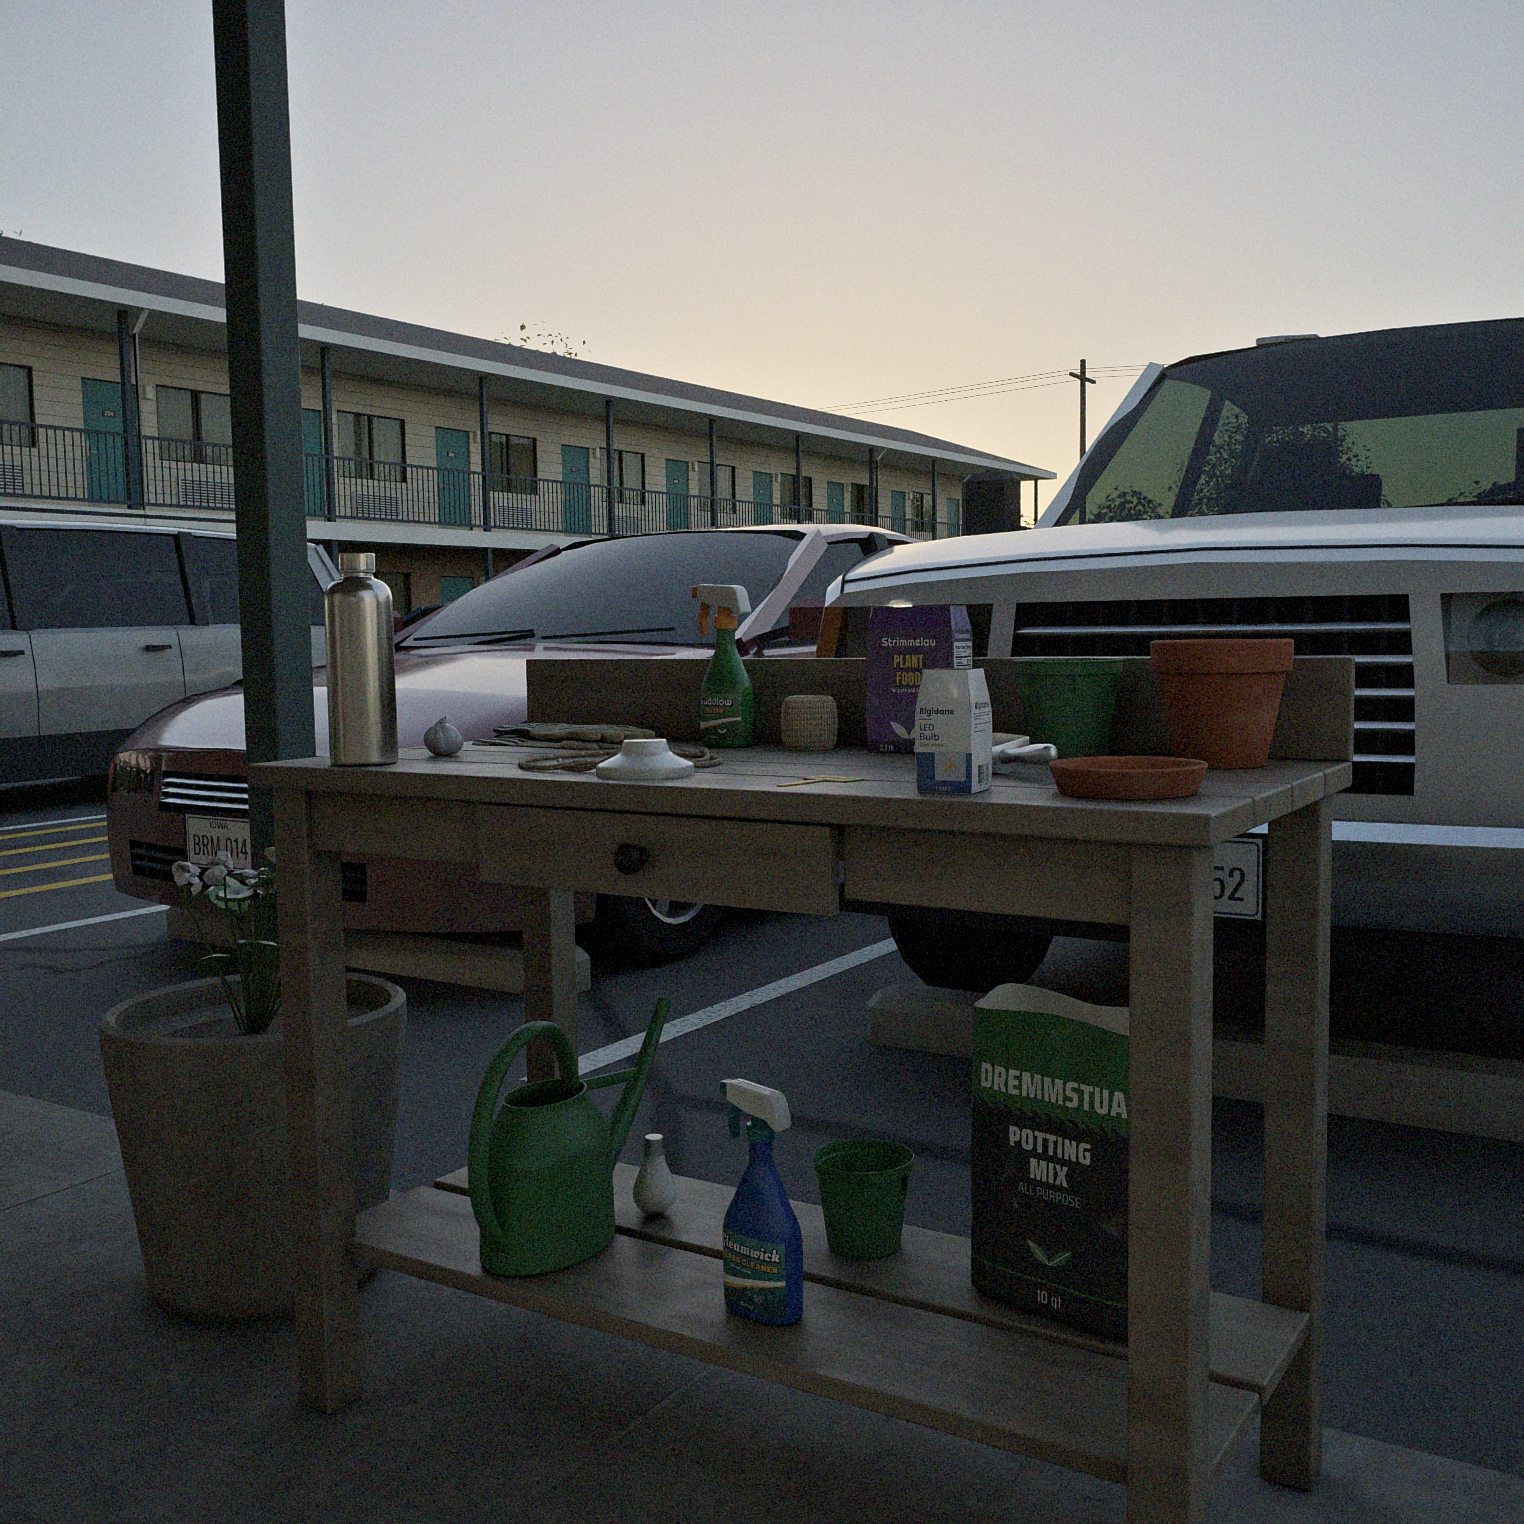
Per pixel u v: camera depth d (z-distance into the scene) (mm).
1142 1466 1423
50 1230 2682
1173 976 1369
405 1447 1950
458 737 2057
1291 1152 1795
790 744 2053
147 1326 2303
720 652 2120
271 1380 2130
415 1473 1889
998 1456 1907
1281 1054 1792
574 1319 1839
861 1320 1784
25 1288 2444
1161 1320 1401
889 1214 1951
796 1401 2050
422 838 1866
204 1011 2584
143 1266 2522
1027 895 1448
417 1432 1986
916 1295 1848
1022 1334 1767
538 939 2392
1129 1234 1412
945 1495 1824
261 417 2704
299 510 2775
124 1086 2273
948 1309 1817
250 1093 2231
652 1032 2223
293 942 1992
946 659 1935
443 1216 2121
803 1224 2073
